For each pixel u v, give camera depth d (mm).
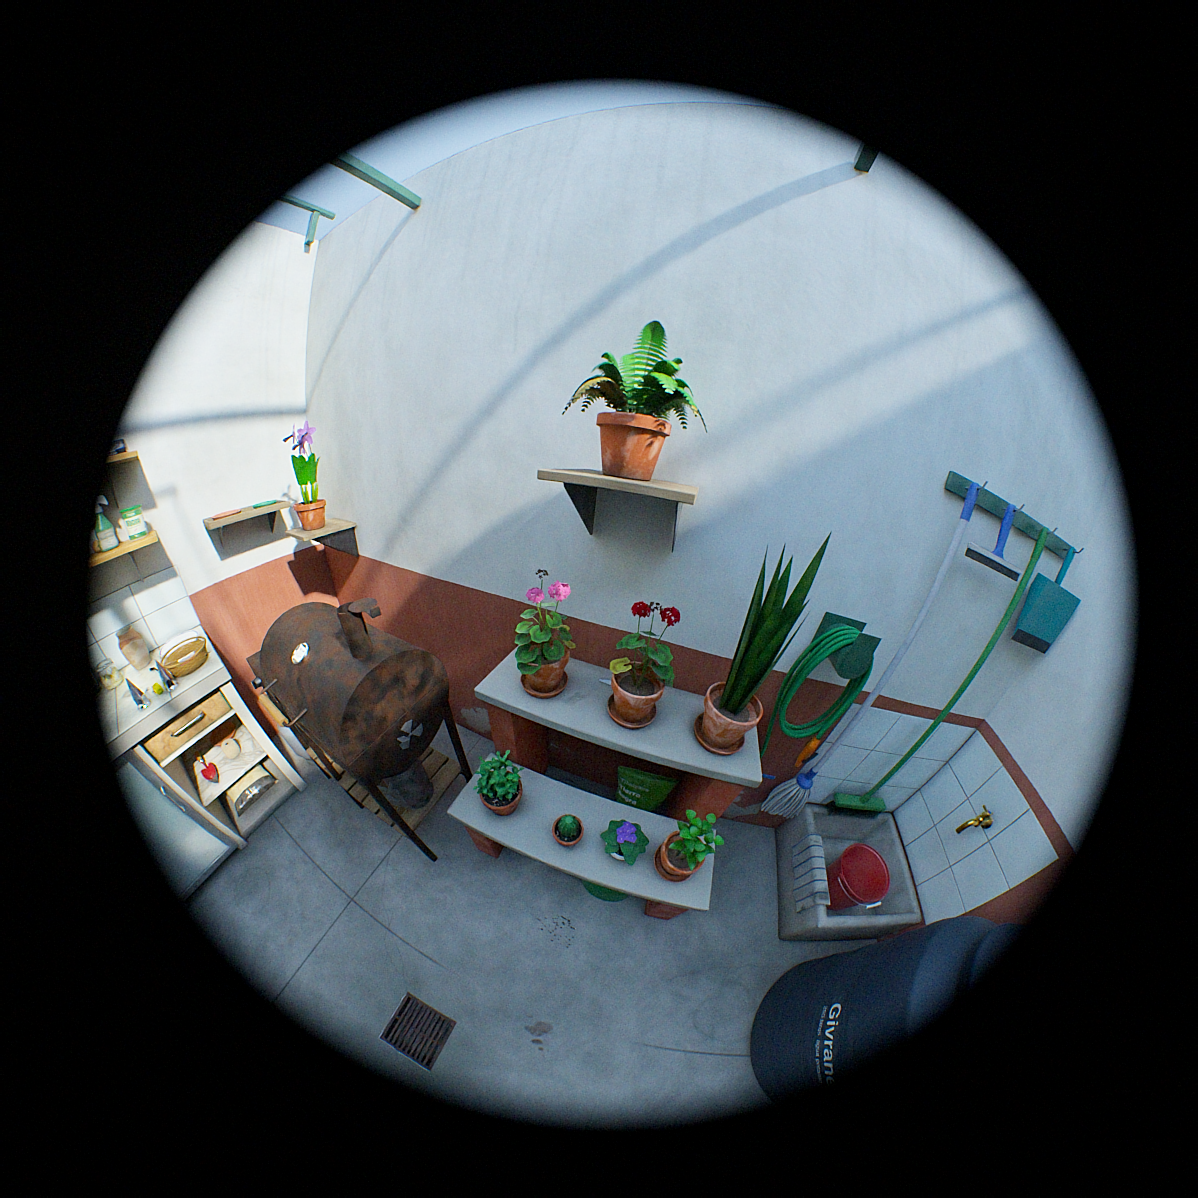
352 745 520
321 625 640
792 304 443
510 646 1121
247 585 899
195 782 494
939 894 504
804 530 663
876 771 887
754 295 459
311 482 888
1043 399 261
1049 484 338
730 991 573
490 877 898
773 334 491
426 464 882
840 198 256
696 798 841
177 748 404
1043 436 302
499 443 786
